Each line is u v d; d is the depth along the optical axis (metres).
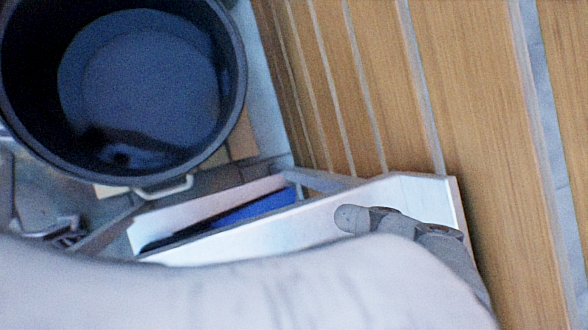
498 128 0.290
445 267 0.057
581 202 0.239
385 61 0.430
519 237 0.302
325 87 0.662
